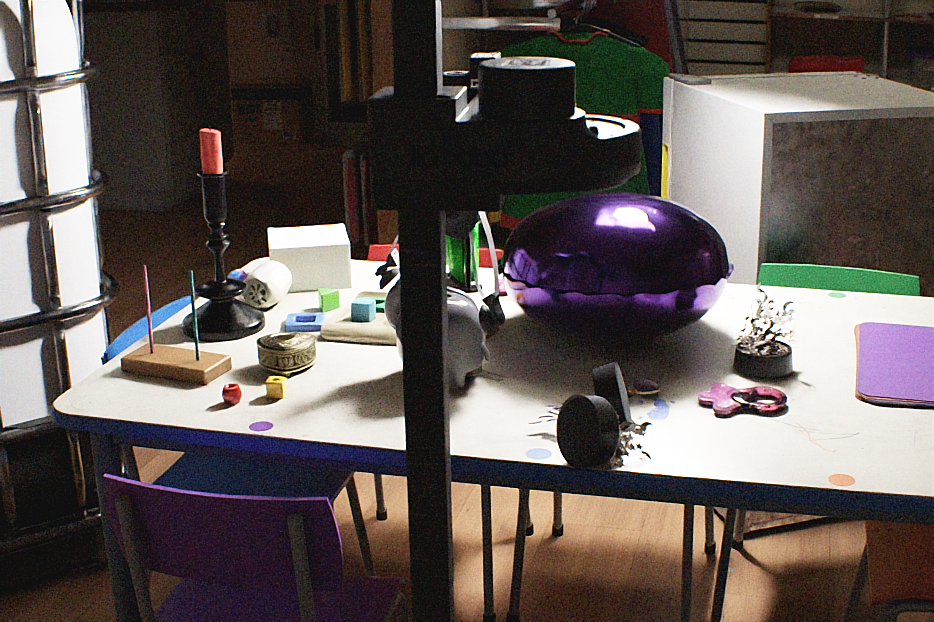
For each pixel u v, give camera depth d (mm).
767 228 2350
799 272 2292
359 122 6370
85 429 1675
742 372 1773
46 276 2275
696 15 6085
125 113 5111
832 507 1497
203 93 5356
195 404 1704
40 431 2320
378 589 1754
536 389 1737
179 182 5215
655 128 4061
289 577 1517
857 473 1471
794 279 2295
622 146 1128
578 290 1769
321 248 2144
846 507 1436
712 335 1927
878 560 1823
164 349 1843
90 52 5063
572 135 1089
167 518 1504
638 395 1711
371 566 2260
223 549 1507
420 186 1099
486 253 2409
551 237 1809
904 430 1582
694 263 1784
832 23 5938
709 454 1532
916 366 1765
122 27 4992
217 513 1476
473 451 1554
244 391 1746
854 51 5953
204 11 5292
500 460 1533
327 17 6233
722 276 1834
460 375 1739
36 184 2219
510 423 1632
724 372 1783
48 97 2206
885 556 1823
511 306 2071
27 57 2139
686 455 1531
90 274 2373
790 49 6031
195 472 2121
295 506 1457
